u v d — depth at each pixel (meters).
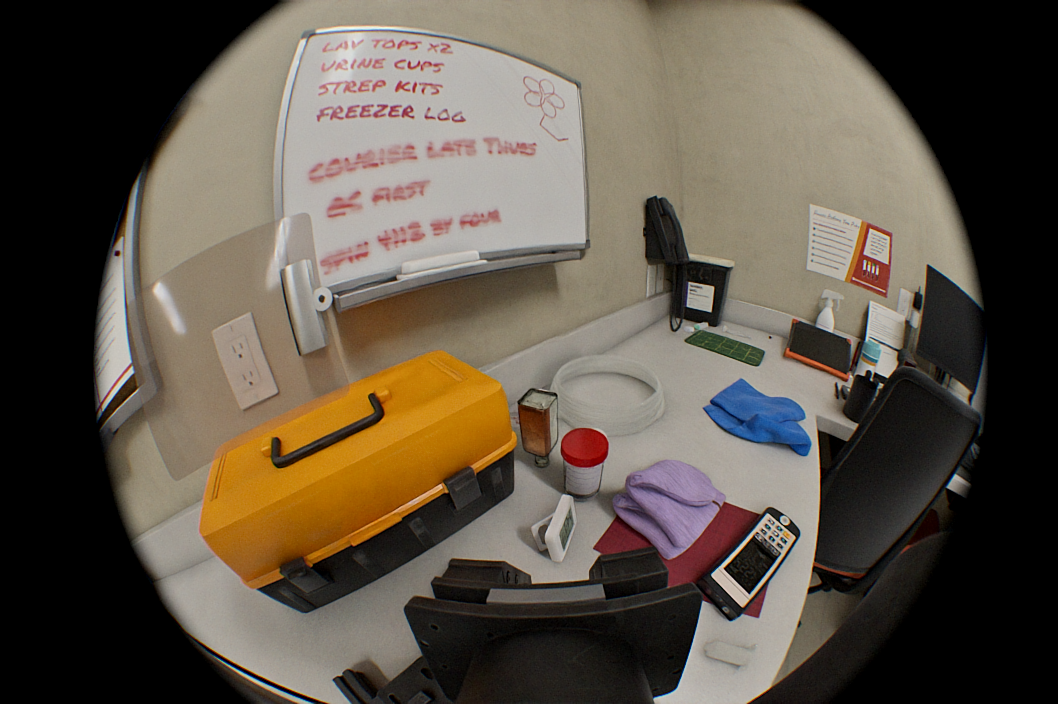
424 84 0.231
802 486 0.277
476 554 0.274
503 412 0.293
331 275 0.266
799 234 0.662
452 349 0.450
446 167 0.322
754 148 0.632
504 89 0.317
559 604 0.067
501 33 0.253
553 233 0.514
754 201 0.750
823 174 0.459
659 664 0.052
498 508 0.339
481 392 0.277
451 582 0.079
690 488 0.288
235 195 0.133
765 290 0.865
